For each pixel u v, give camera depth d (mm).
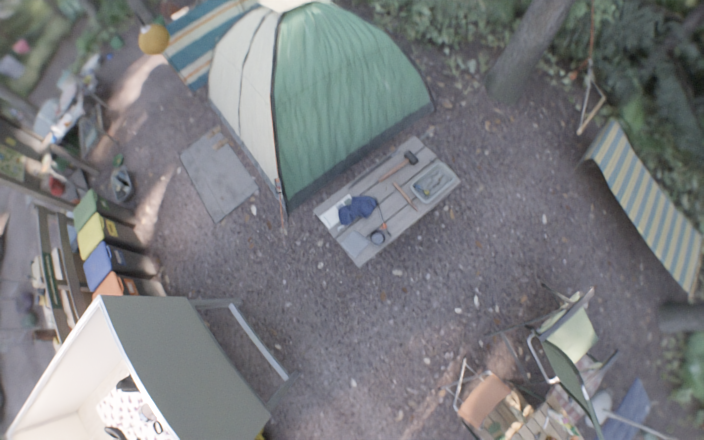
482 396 1338
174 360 795
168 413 578
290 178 1829
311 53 1389
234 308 1681
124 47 3060
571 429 889
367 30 1444
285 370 1599
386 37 1510
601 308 1747
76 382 800
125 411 999
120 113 2533
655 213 1435
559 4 1097
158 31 1309
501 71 2035
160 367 702
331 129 1790
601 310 1743
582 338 1335
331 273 1940
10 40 3007
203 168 2211
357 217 1545
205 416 706
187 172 2210
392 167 1642
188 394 723
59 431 738
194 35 1846
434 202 1574
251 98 1587
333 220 1561
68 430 803
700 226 1707
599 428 616
